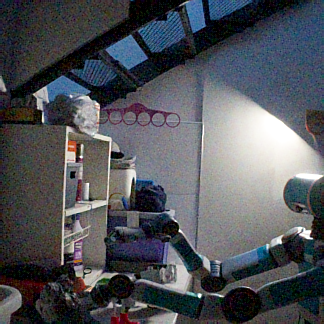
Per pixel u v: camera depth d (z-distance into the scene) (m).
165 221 1.520
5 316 0.808
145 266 2.058
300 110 2.238
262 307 1.135
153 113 2.206
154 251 2.082
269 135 2.258
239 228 2.273
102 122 2.370
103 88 2.326
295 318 2.228
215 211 2.289
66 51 1.558
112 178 2.118
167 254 2.252
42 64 1.570
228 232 2.280
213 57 2.298
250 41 2.274
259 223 2.260
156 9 1.563
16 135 1.505
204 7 2.052
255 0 1.901
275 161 2.253
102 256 2.058
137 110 2.217
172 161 2.320
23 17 1.583
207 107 2.300
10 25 1.531
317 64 2.227
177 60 2.277
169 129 2.324
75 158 1.824
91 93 2.338
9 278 1.326
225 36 2.251
